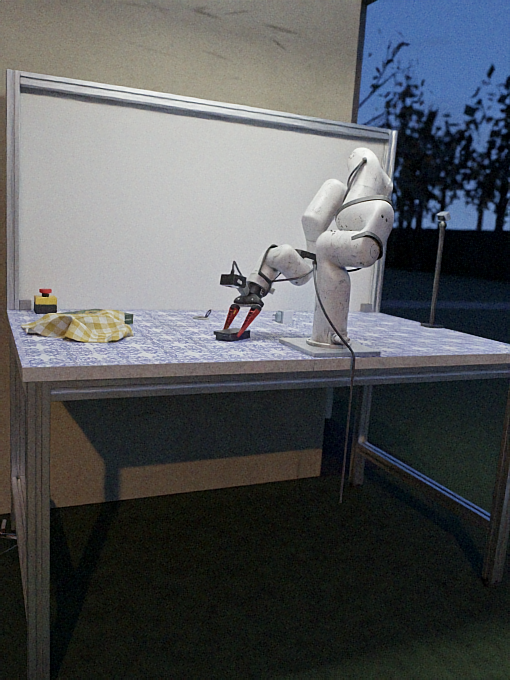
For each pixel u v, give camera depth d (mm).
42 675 1398
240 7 2303
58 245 2075
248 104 2387
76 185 2063
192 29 2245
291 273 1742
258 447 2696
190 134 2190
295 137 2361
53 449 2322
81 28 2090
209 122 2211
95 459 2398
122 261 2175
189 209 2240
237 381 1477
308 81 2472
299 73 2450
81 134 2039
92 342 1550
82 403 2335
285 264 1716
